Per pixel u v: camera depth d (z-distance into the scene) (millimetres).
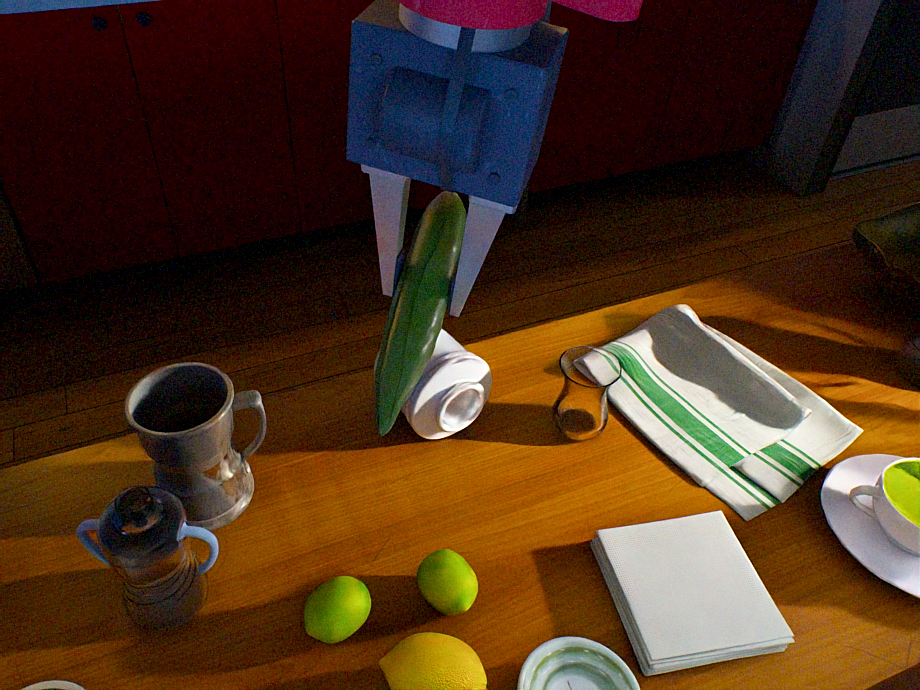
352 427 818
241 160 2135
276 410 834
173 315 2210
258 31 1938
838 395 873
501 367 895
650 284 2378
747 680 621
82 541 610
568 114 2440
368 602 629
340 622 610
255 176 2181
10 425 1877
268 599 664
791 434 821
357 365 2066
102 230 2103
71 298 2259
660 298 1003
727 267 2457
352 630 619
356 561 694
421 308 467
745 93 2689
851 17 2463
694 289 1020
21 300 2213
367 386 866
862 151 2908
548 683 605
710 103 2653
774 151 2879
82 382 1995
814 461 792
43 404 1933
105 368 2036
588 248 2523
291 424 819
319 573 684
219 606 658
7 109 1825
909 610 672
